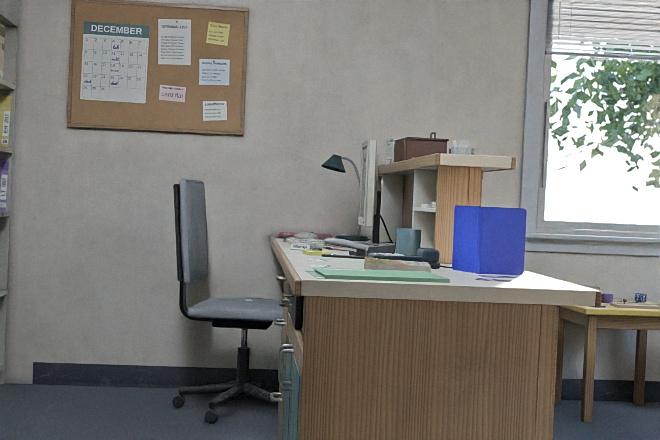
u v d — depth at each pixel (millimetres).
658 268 5135
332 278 2403
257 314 4266
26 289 4893
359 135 5001
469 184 3222
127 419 4237
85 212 4906
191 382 4962
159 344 4949
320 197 4993
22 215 4883
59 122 4887
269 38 4956
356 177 5005
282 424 3250
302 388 2347
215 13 4918
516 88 5057
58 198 4895
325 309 2347
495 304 2377
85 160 4900
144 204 4927
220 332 4970
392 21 5001
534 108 5049
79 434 3943
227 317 4275
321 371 2349
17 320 4893
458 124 5038
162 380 4951
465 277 2650
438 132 5031
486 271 2814
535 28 5040
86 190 4904
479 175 3224
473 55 5036
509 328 2381
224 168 4953
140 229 4929
